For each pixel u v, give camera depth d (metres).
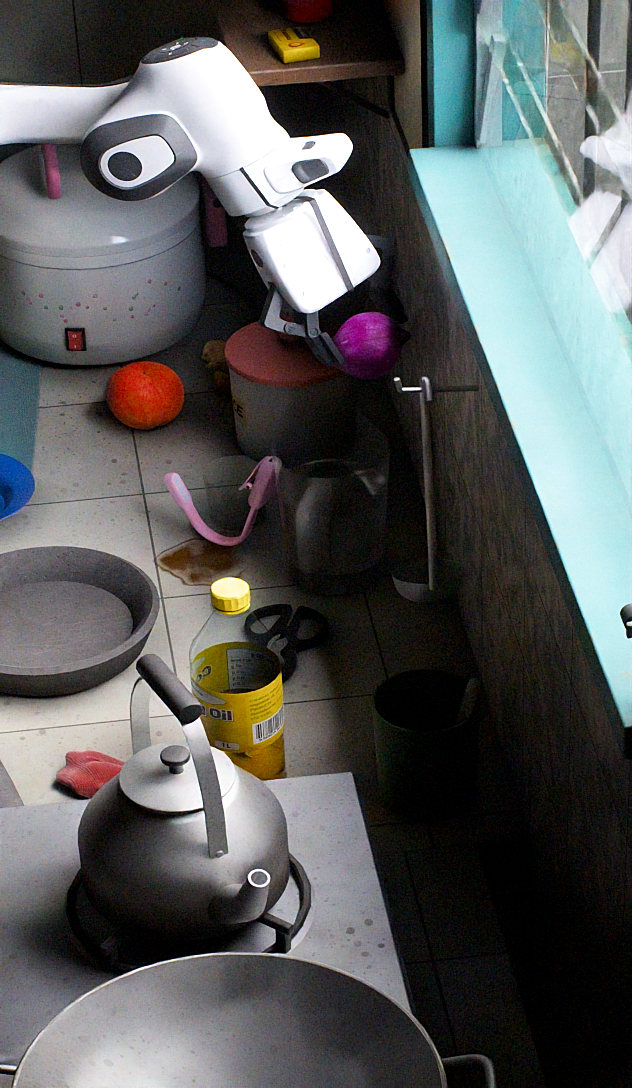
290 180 2.711
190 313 3.374
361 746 2.795
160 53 2.693
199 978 2.281
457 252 2.644
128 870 2.370
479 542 2.765
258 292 3.505
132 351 3.348
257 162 2.705
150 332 3.339
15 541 3.096
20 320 3.334
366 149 3.245
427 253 2.870
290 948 2.438
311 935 2.455
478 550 2.778
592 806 2.333
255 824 2.389
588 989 2.463
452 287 2.636
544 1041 2.792
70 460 3.220
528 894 2.728
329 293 2.769
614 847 2.258
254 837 2.384
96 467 3.207
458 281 2.602
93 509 3.140
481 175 2.762
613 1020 2.360
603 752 2.254
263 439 3.169
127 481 3.182
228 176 2.713
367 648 2.921
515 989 2.517
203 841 2.362
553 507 2.307
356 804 2.591
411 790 2.676
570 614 2.240
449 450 2.889
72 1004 2.244
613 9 3.698
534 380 2.461
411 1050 2.207
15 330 3.351
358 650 2.919
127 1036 2.260
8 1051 2.356
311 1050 2.258
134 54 3.515
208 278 3.537
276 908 2.481
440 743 2.633
